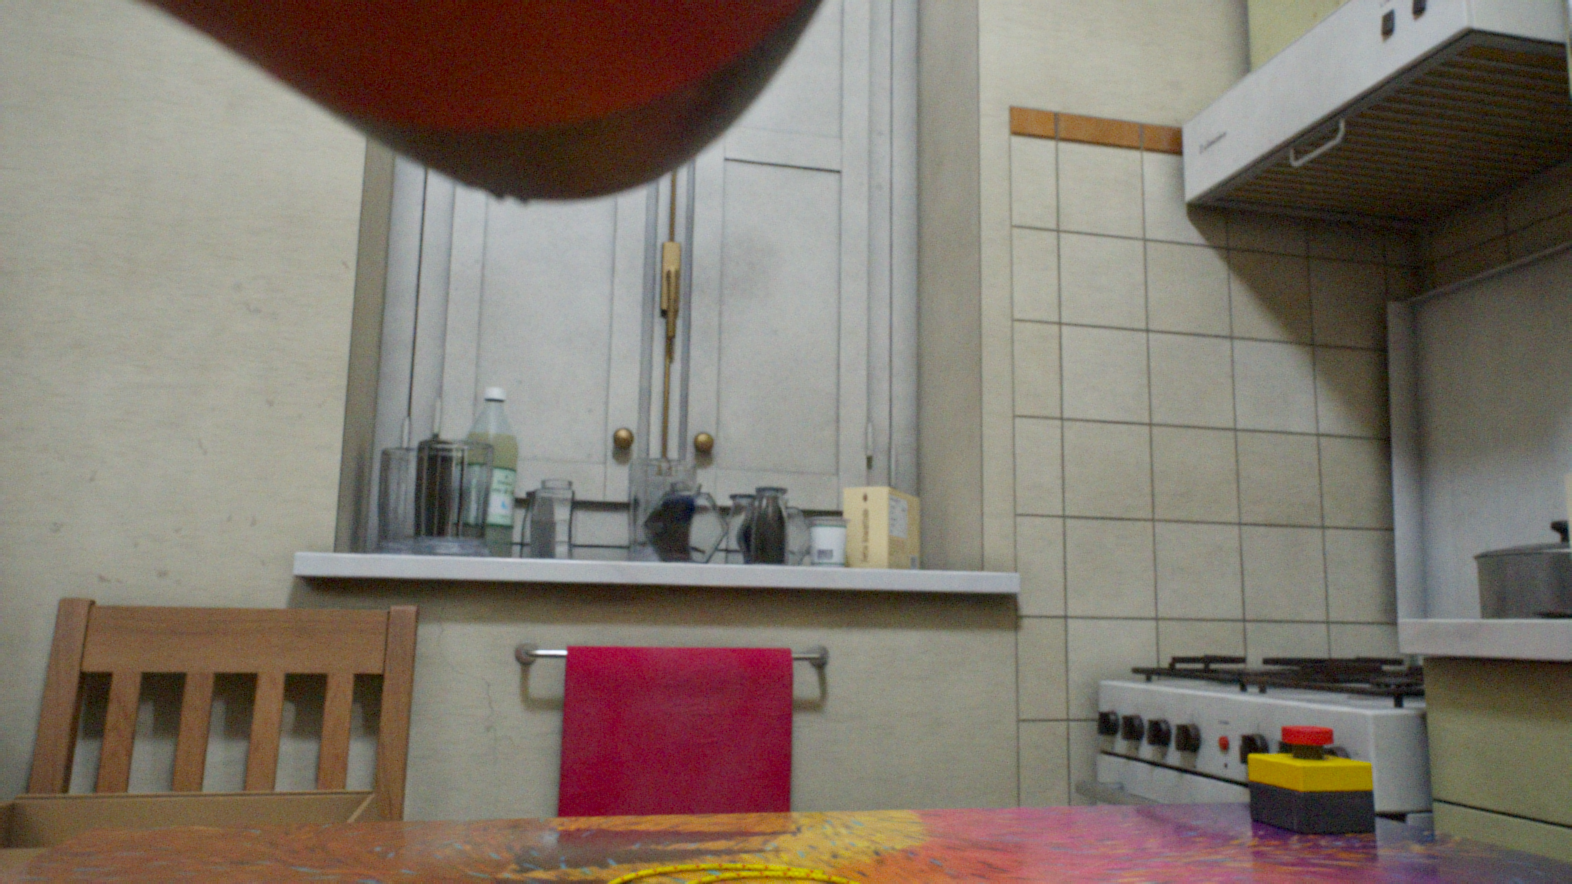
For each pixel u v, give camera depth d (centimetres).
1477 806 105.0
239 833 81.4
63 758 128.8
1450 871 75.7
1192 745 138.5
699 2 23.3
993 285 172.5
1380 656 178.3
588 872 70.9
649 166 27.2
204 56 150.7
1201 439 176.6
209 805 122.0
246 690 140.7
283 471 145.4
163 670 133.5
